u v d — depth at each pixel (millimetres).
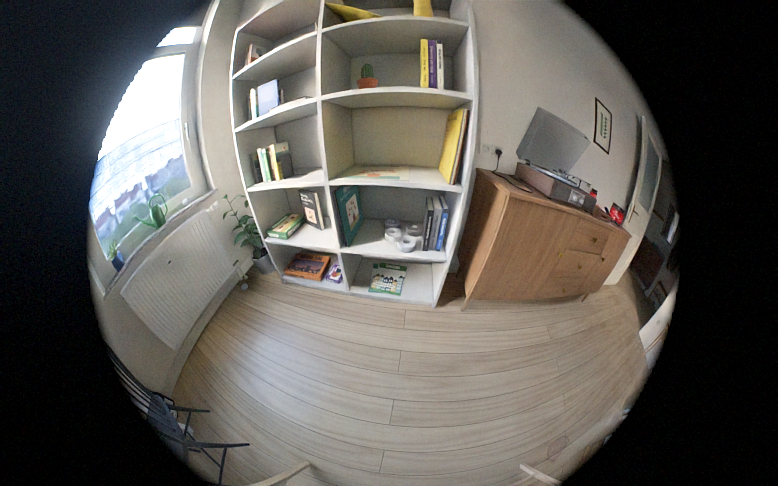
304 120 837
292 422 454
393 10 341
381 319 1031
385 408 582
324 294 1186
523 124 633
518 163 715
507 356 721
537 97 489
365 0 254
